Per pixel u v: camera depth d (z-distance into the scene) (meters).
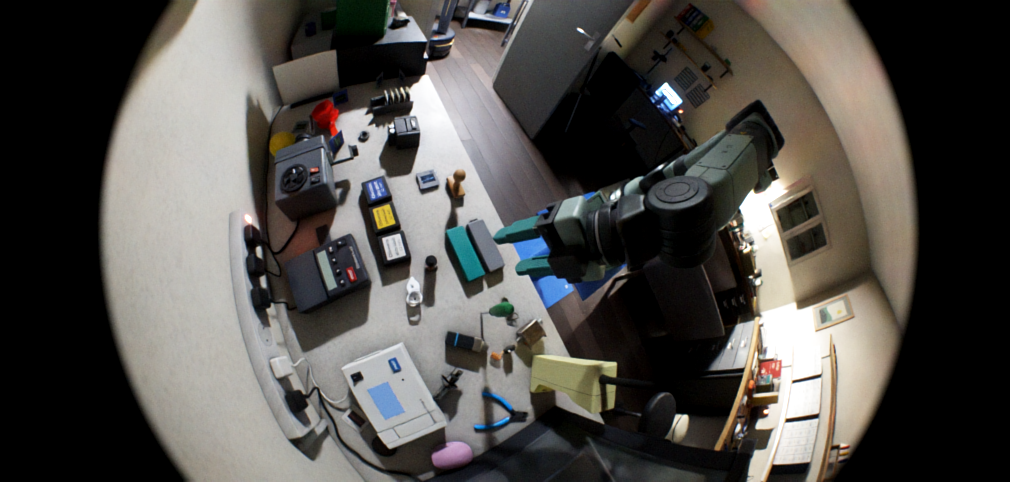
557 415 0.412
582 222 0.230
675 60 1.782
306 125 0.472
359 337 0.375
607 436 0.275
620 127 1.832
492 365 0.457
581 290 0.805
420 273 0.478
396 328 0.414
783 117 0.996
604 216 0.221
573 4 1.044
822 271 0.857
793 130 0.942
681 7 1.325
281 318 0.310
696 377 1.207
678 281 1.236
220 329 0.127
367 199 0.464
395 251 0.451
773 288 1.484
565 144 2.128
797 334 0.887
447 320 0.462
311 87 0.468
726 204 0.166
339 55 0.470
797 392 0.430
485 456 0.341
